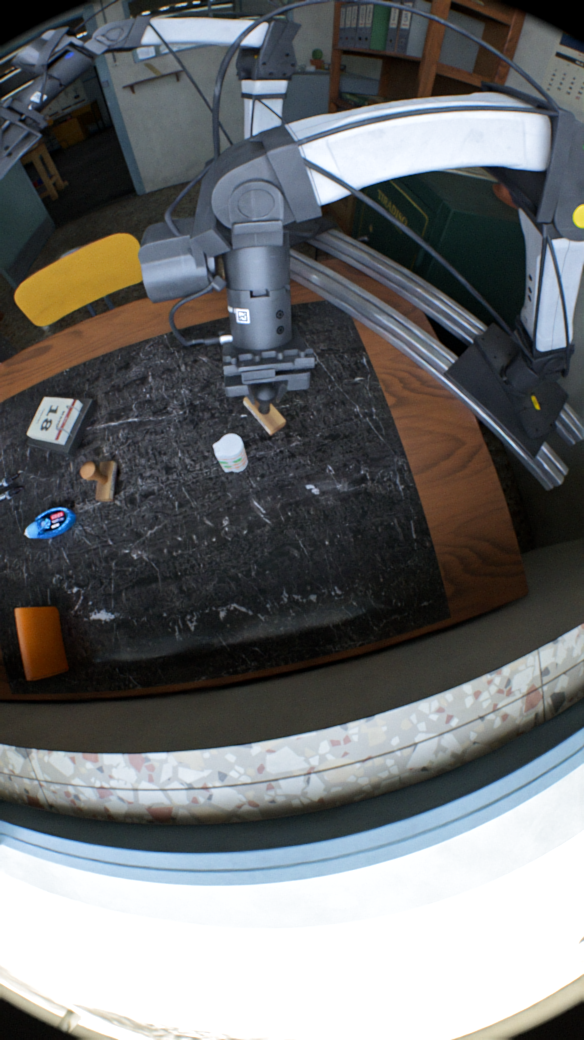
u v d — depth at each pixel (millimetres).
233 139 1467
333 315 534
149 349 520
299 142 108
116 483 472
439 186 517
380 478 475
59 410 464
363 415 494
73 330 539
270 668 425
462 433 492
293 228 521
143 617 435
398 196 639
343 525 462
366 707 268
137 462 479
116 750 242
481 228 536
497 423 451
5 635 422
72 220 1732
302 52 670
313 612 439
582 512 912
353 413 494
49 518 444
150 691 416
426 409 499
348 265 566
